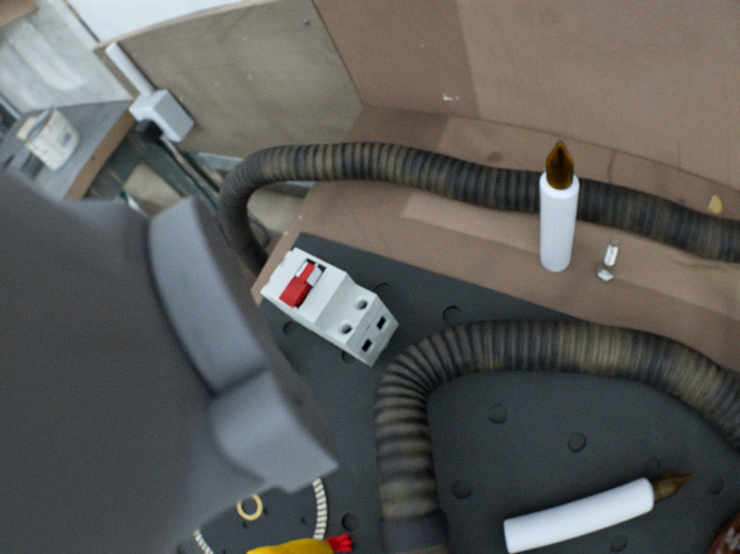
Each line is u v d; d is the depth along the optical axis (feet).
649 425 0.774
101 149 2.124
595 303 0.944
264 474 0.221
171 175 2.717
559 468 0.806
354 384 1.031
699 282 0.868
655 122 0.916
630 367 0.765
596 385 0.855
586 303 0.952
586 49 0.847
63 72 2.191
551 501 0.779
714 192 0.940
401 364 0.882
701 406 0.687
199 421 0.187
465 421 0.916
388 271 1.135
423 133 1.326
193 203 0.274
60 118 2.072
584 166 1.105
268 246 2.531
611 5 0.698
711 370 0.682
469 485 0.860
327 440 0.286
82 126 2.360
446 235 1.144
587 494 0.760
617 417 0.809
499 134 1.238
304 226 1.303
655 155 1.013
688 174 0.989
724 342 0.787
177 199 6.205
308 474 0.251
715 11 0.538
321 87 1.473
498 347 0.858
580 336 0.812
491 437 0.882
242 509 0.966
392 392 0.849
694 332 0.828
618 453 0.774
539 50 0.927
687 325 0.841
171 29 1.432
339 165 1.164
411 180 1.142
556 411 0.861
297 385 0.322
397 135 1.354
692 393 0.697
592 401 0.843
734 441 0.626
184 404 0.174
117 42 1.644
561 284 0.991
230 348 0.221
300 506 0.927
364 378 1.030
